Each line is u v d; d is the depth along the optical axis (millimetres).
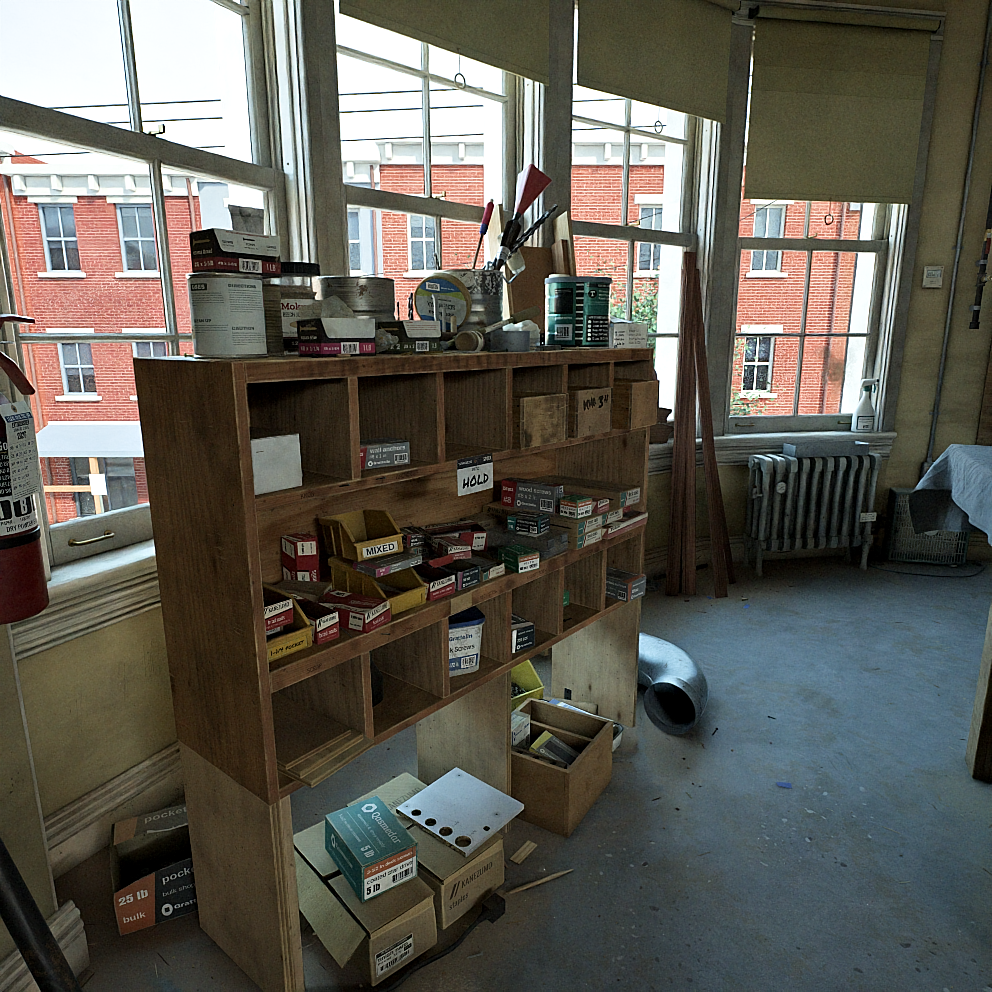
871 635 2783
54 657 1514
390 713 1377
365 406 1427
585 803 1737
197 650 1203
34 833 1229
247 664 1100
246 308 1068
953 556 3682
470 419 1522
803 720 2172
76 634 1537
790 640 2738
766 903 1475
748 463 3582
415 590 1351
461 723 1715
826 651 2643
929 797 1811
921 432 3662
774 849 1629
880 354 3616
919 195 3416
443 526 1714
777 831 1688
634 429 1876
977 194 3377
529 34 2464
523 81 2629
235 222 1174
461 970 1320
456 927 1416
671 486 3223
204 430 1057
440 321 1531
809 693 2335
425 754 1825
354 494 1560
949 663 2546
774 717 2189
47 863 1258
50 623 1483
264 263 1100
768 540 3467
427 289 1493
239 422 998
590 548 1789
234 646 1116
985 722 1846
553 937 1392
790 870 1565
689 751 2011
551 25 2555
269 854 1168
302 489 1102
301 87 1954
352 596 1315
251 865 1218
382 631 1272
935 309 3526
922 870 1565
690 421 3241
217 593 1121
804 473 3386
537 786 1682
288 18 1921
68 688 1548
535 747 1745
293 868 1194
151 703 1740
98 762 1630
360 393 1430
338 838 1385
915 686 2380
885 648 2668
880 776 1897
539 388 1639
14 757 1183
